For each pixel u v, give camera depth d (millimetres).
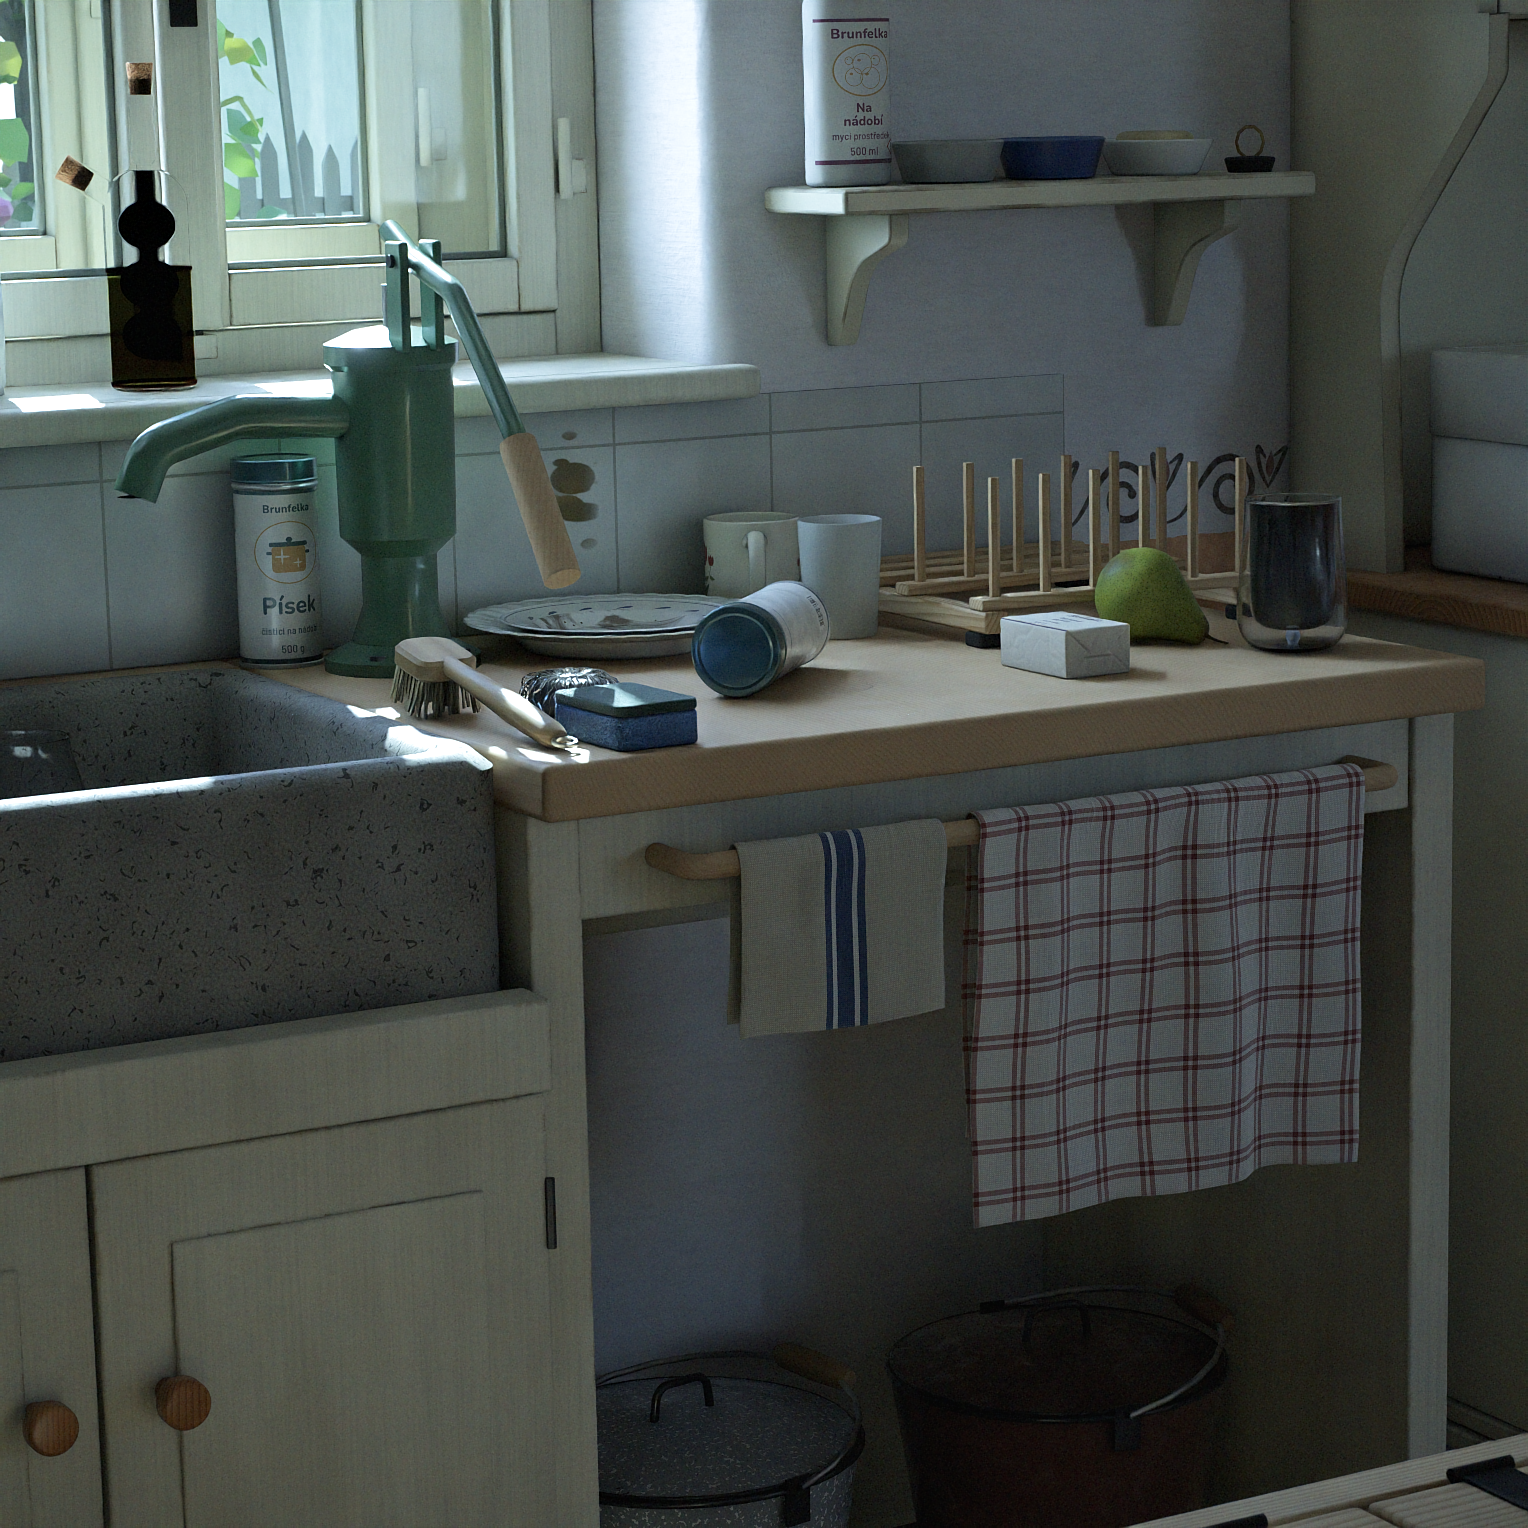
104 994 2530
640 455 3273
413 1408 2644
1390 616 3462
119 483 2928
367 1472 2634
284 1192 2580
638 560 3287
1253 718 2887
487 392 2856
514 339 3439
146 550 3074
